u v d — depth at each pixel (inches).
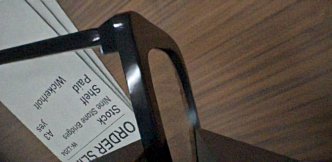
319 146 7.75
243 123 8.21
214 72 7.89
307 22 6.68
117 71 8.89
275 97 7.61
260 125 8.07
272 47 7.14
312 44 6.83
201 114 8.53
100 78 9.05
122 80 8.96
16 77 10.19
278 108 7.71
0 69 10.29
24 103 10.57
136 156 3.84
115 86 9.10
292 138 7.91
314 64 6.99
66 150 10.83
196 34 7.63
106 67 8.97
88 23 8.56
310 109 7.44
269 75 7.44
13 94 10.57
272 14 6.85
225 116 8.31
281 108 7.68
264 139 8.19
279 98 7.59
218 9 7.20
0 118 11.57
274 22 6.90
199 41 7.68
